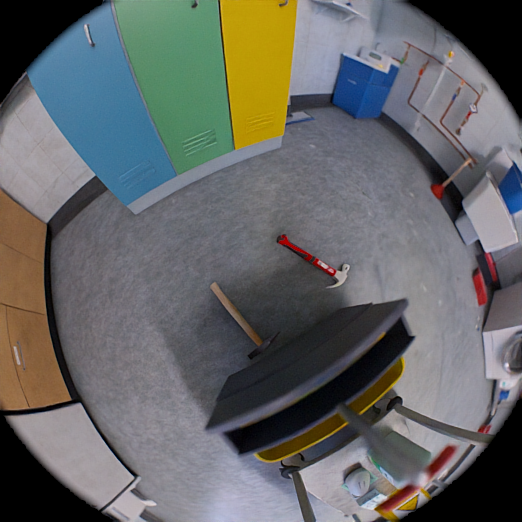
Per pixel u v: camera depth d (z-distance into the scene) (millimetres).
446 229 802
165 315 667
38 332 412
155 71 298
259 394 296
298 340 552
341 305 677
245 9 173
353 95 959
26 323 345
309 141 985
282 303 685
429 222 812
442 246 761
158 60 266
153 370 590
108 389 534
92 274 718
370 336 273
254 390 330
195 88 431
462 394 412
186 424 515
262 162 913
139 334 637
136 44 169
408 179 921
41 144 347
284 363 402
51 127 334
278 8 178
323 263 706
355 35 494
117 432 446
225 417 246
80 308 657
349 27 420
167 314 668
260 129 747
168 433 489
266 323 661
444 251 750
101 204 860
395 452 75
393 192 870
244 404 276
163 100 413
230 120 651
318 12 310
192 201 834
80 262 739
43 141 347
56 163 526
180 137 591
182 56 292
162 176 710
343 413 214
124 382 558
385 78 707
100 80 206
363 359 354
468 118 341
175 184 818
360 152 974
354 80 835
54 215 755
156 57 252
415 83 582
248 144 810
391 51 488
